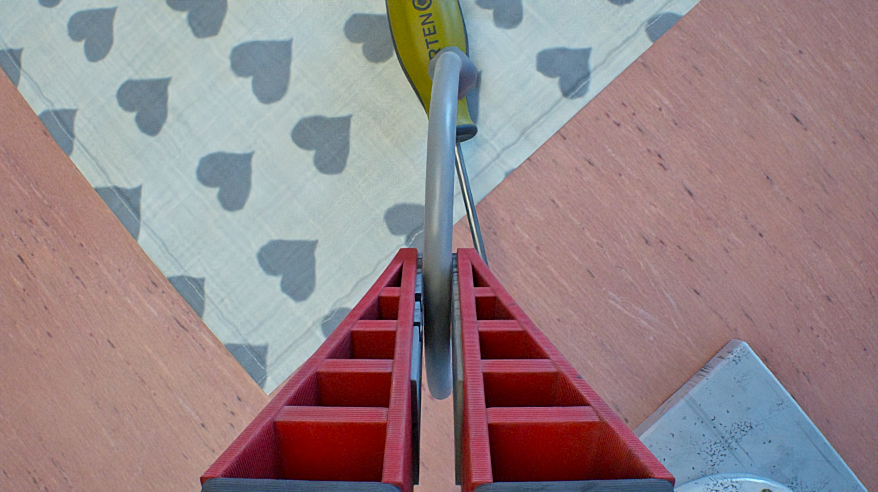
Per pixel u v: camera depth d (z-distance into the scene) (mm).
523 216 338
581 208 336
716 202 332
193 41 347
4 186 355
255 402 346
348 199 342
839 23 328
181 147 348
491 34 338
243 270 345
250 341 345
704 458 317
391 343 114
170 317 349
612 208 335
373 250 341
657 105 334
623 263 335
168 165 348
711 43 332
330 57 343
